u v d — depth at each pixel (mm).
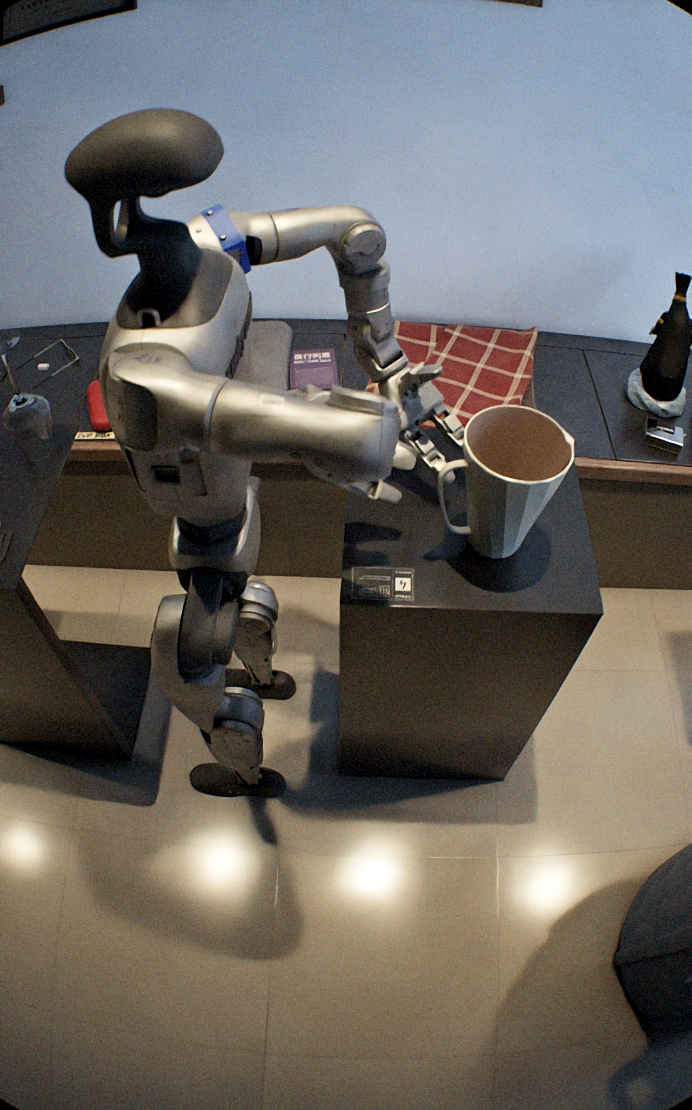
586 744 1544
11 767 1494
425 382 950
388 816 1453
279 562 1778
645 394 1525
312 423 555
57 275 1629
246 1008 1192
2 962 1201
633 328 1686
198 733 1566
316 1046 1143
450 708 1197
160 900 1330
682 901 999
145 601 1778
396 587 964
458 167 1379
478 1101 1046
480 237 1522
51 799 1454
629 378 1561
